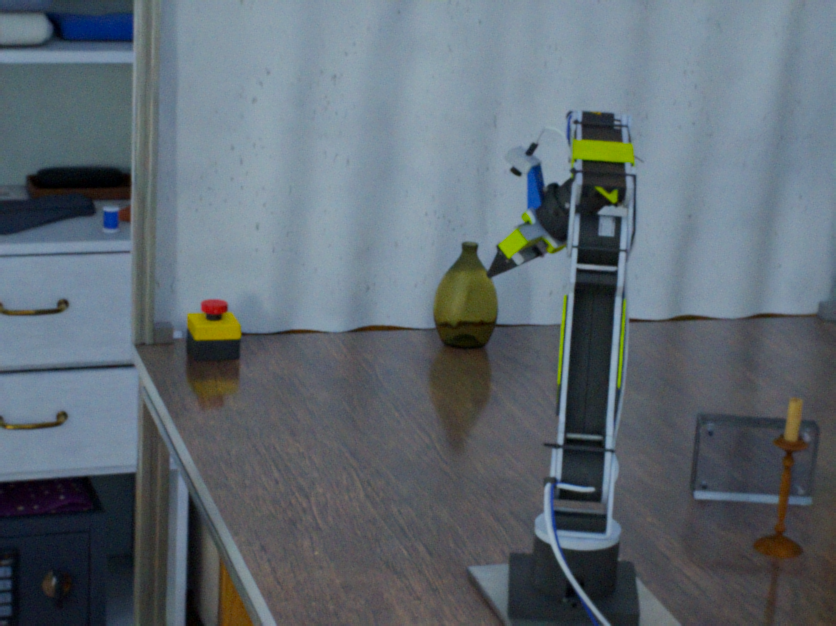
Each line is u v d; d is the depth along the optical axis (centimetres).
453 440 270.9
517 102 312.9
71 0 367.8
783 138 328.3
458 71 307.5
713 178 327.6
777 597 228.6
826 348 320.7
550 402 288.0
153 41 288.6
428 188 312.0
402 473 258.2
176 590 365.6
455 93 308.4
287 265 309.5
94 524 359.2
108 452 351.5
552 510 212.7
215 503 245.1
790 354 316.6
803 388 300.8
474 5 305.1
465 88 308.6
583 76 313.8
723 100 323.6
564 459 219.2
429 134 309.8
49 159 375.2
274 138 302.5
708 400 293.0
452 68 307.2
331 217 309.1
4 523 353.5
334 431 271.5
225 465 257.3
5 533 354.1
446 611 219.9
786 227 334.2
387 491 252.1
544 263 321.2
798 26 322.7
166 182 300.5
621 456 268.8
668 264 328.1
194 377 289.2
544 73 312.8
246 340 307.0
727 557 238.6
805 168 331.4
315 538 236.8
